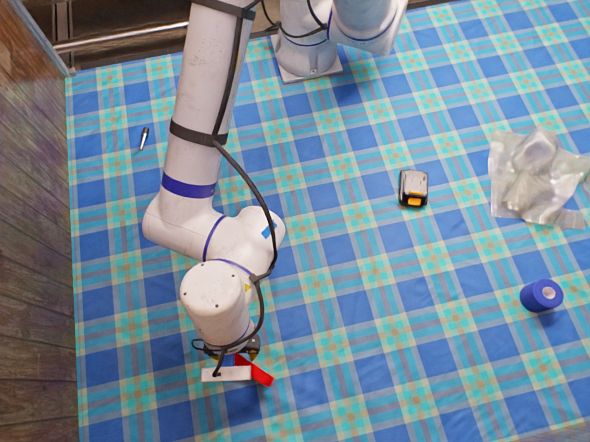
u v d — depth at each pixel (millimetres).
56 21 2479
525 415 998
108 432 995
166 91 1355
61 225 1133
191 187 757
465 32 1429
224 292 676
